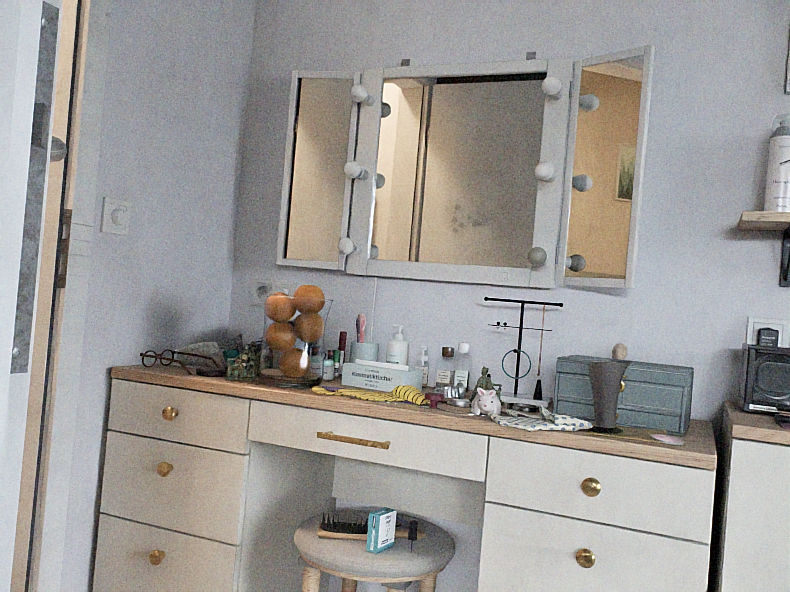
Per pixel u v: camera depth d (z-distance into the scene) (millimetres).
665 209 1684
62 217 1574
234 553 1551
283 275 2073
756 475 1211
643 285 1696
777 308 1587
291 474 1738
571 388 1465
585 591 1270
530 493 1314
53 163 1580
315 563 1452
